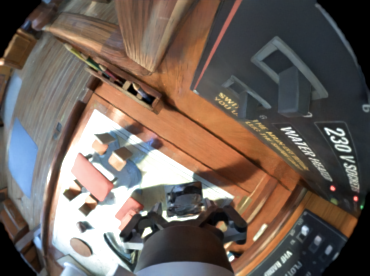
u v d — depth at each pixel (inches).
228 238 5.04
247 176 13.99
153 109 9.64
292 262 4.58
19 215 45.30
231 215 6.15
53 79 43.56
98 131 13.27
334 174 2.52
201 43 2.34
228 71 2.50
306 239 4.85
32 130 44.71
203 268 2.43
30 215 47.67
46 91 43.79
